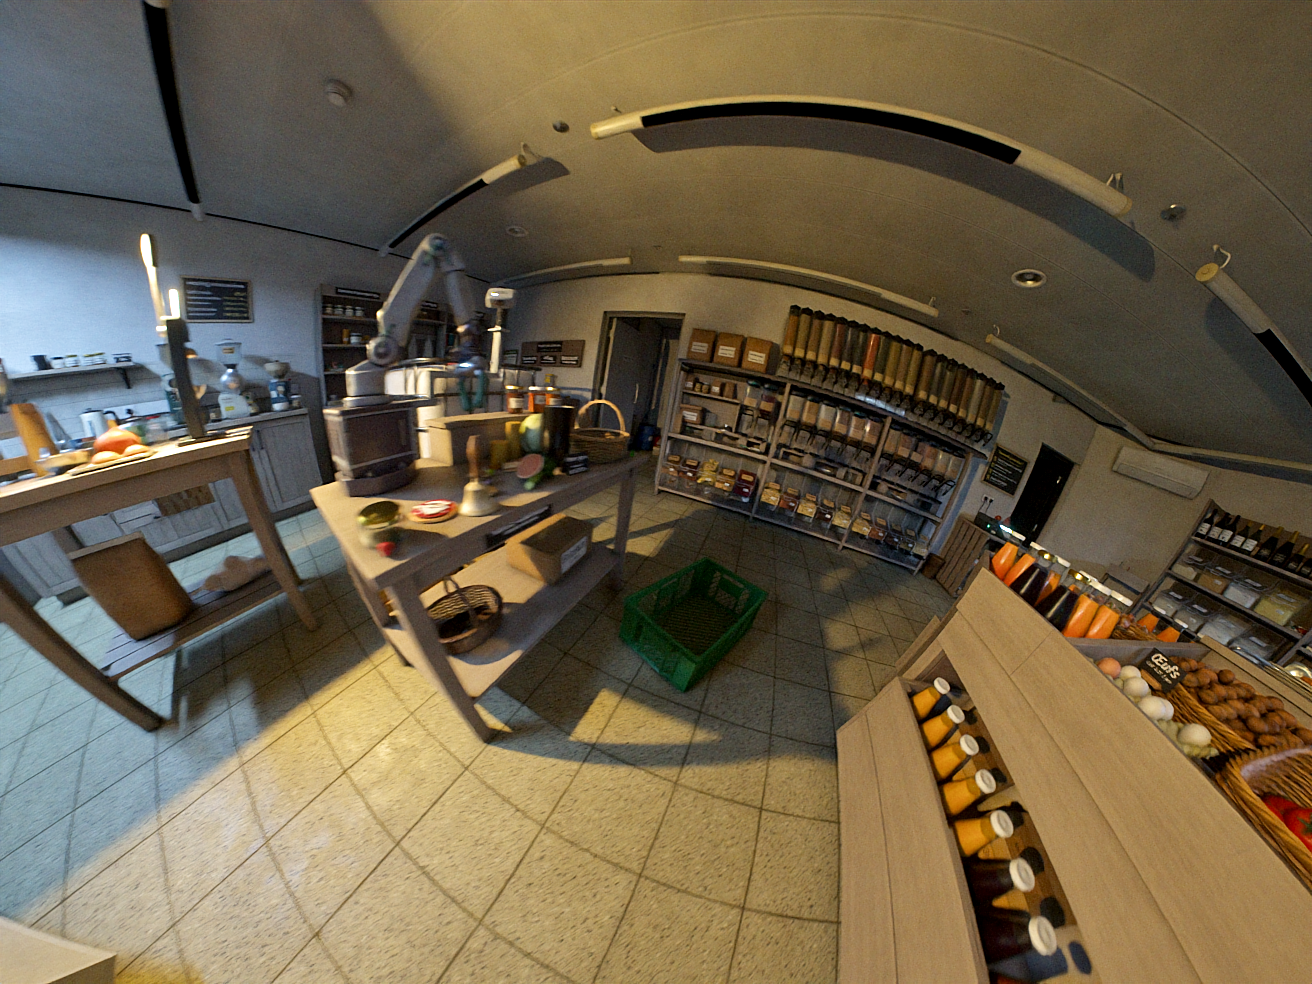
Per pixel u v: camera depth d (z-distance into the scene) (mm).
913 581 2093
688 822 532
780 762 715
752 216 1168
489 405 1777
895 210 668
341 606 867
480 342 2986
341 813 276
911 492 2090
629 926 267
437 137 473
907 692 548
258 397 949
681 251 1848
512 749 652
